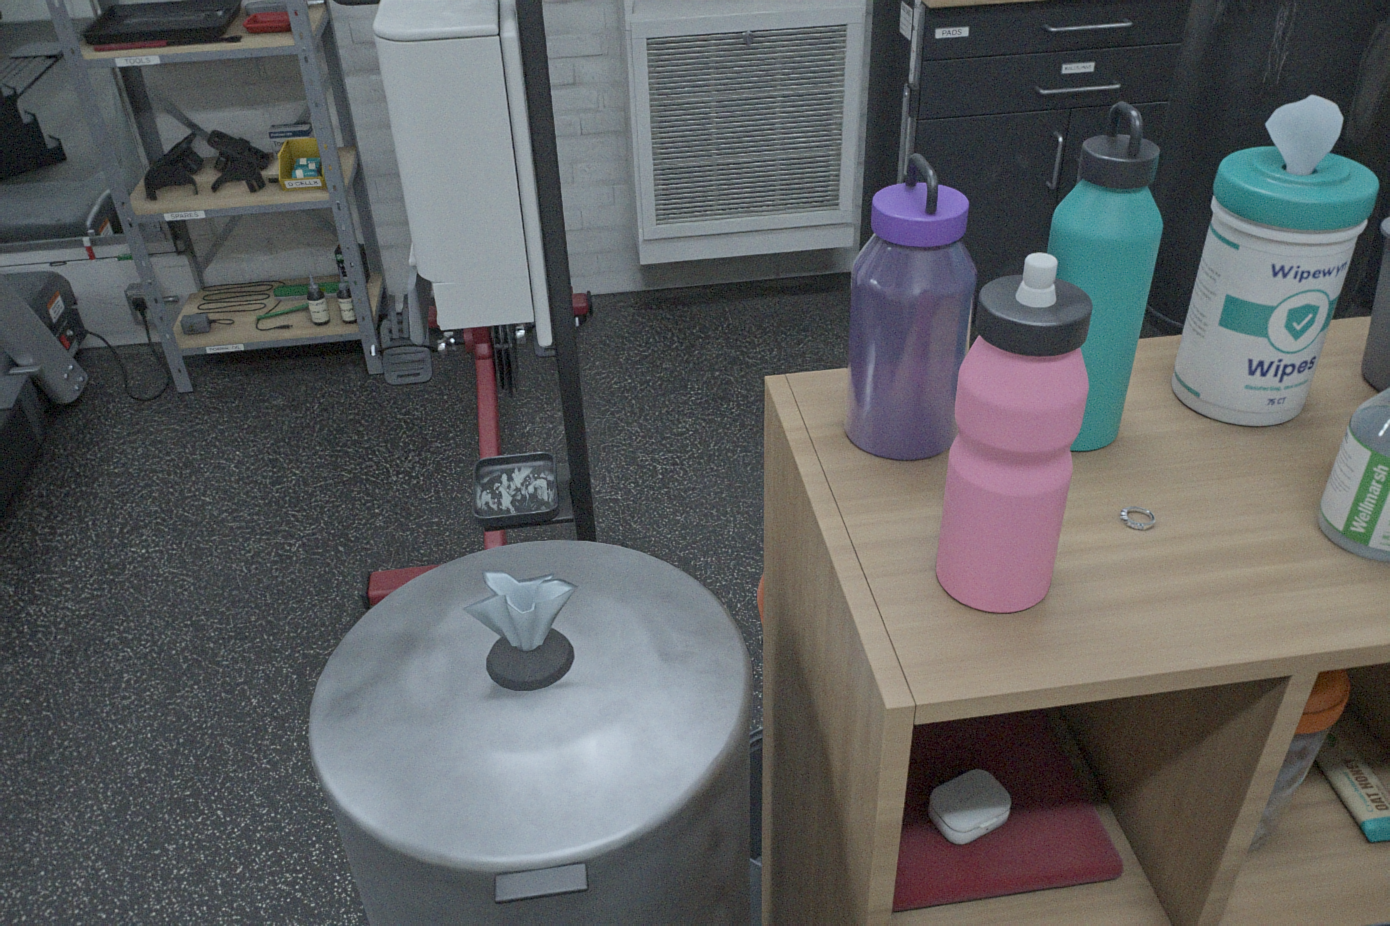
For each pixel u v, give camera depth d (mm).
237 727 2051
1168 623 726
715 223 3019
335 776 807
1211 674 699
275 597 2331
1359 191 797
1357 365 970
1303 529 797
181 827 1879
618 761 800
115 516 2566
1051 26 2658
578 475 1220
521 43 963
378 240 3184
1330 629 717
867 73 3114
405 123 941
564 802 776
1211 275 866
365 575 2265
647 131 2853
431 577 974
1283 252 817
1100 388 844
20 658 2208
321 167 2832
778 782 1158
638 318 3250
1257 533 795
